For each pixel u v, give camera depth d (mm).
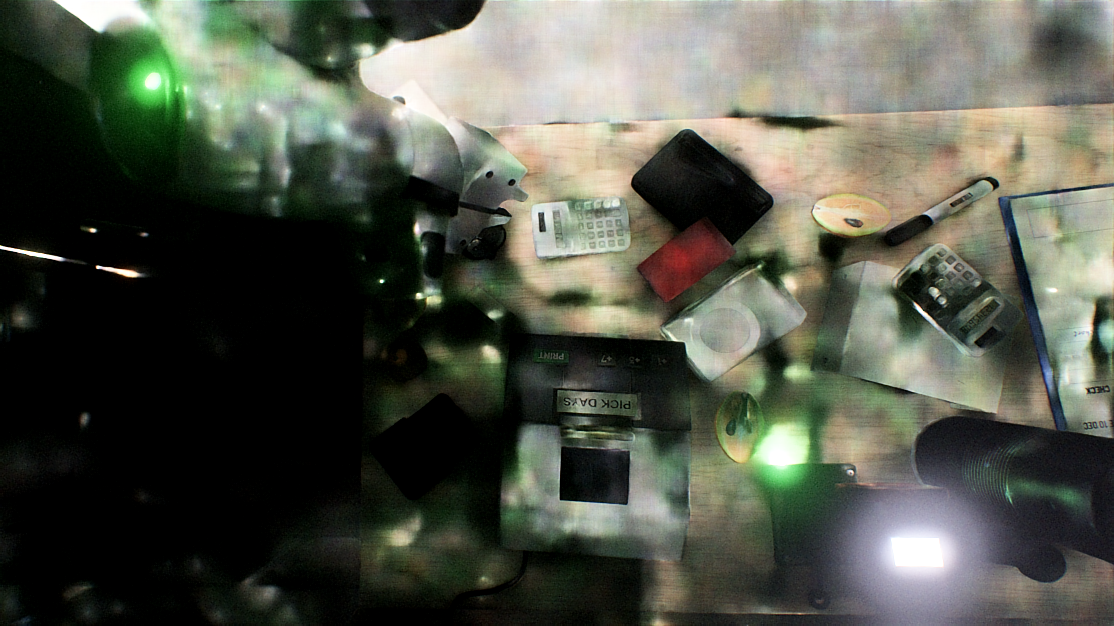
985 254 613
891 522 426
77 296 1381
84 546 875
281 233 755
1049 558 499
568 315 633
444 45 1656
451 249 431
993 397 532
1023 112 630
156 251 1053
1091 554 417
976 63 1552
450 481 618
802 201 633
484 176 383
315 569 766
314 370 1556
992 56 1552
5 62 307
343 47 268
